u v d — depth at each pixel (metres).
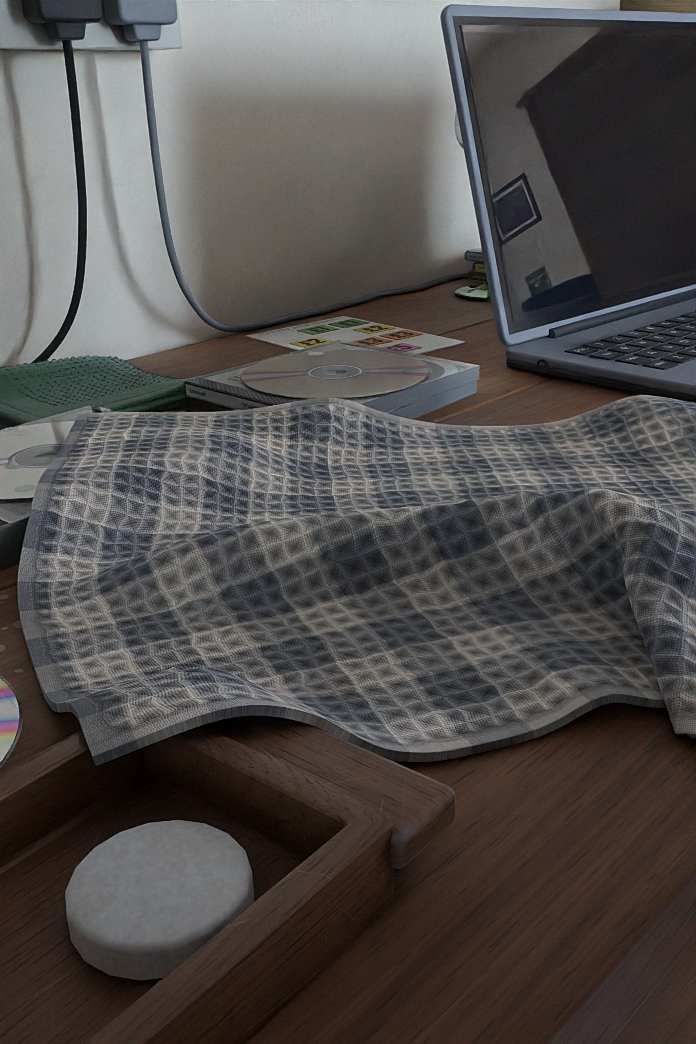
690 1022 0.336
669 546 0.365
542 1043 0.220
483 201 0.710
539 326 0.750
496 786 0.299
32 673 0.366
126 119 0.768
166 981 0.205
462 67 0.695
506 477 0.521
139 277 0.810
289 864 0.264
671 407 0.565
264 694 0.301
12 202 0.719
